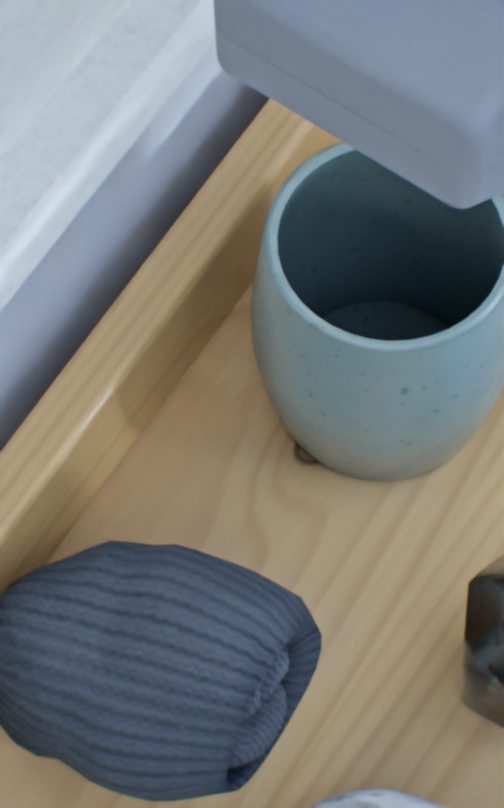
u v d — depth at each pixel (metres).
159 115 0.648
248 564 0.645
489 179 0.380
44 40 0.550
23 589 0.588
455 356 0.580
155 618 0.568
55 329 0.660
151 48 0.579
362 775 0.612
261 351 0.616
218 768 0.565
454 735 0.617
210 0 0.589
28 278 0.620
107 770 0.570
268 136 0.659
